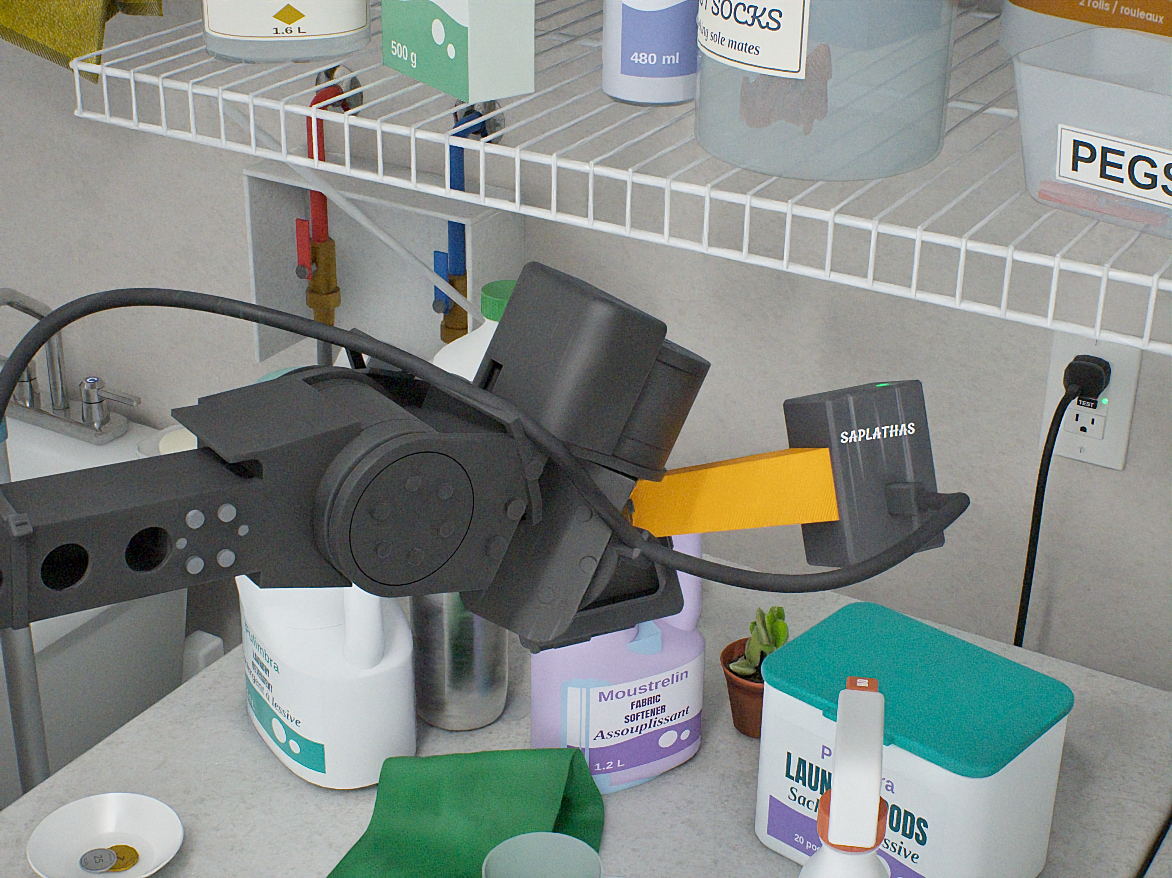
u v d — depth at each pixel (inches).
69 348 86.09
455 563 25.86
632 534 27.14
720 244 66.50
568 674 51.23
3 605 22.71
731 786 53.46
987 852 46.81
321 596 52.42
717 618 61.41
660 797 52.97
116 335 84.16
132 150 79.40
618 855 50.70
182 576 24.08
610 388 26.58
